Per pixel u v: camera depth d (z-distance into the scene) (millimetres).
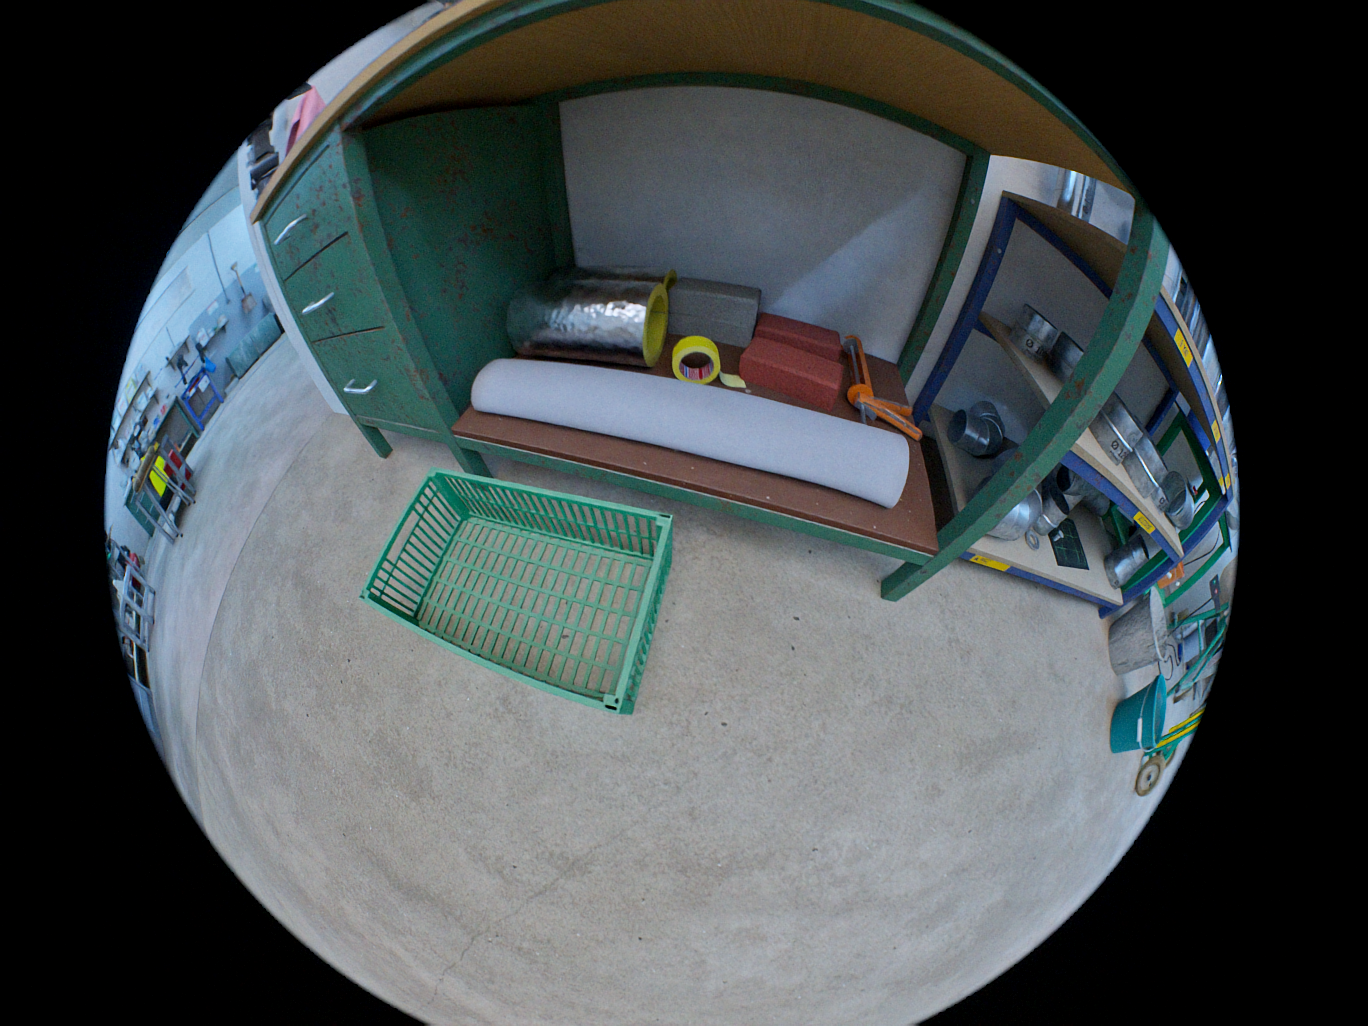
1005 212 287
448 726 482
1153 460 177
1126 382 328
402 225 319
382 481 794
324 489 782
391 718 469
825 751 478
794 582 658
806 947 233
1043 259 320
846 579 659
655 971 218
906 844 343
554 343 622
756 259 690
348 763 385
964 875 246
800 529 532
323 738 398
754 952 242
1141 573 367
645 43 156
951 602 618
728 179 535
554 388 544
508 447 592
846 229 548
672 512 745
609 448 563
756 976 196
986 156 202
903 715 498
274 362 1750
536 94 333
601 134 473
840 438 473
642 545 701
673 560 684
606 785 454
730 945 259
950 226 409
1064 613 559
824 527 509
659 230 687
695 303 690
